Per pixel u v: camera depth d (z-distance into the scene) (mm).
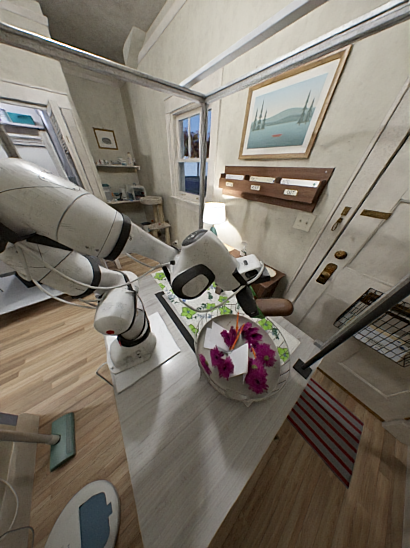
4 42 415
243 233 1467
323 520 769
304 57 433
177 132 1788
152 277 1129
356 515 783
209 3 997
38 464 885
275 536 732
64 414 1064
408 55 552
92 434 990
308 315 1245
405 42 548
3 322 1652
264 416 512
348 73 667
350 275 919
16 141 1504
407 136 610
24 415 954
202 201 1069
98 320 380
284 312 426
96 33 1566
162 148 2063
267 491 835
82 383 1217
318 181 869
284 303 438
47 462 892
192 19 1122
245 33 904
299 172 927
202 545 334
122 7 1297
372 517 780
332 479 873
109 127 2577
